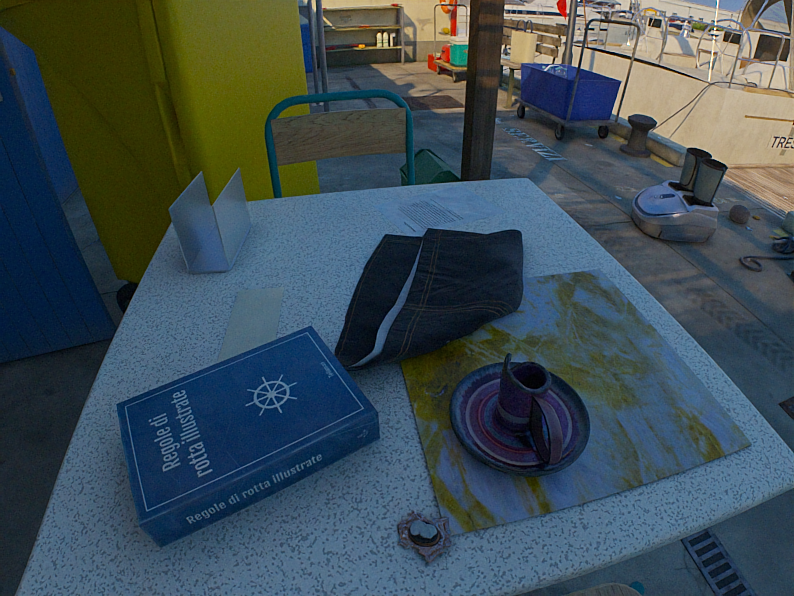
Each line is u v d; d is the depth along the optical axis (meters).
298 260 0.578
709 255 1.985
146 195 1.238
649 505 0.295
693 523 0.279
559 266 0.561
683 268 1.888
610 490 0.306
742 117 3.833
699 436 0.338
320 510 0.303
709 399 0.370
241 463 0.294
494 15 1.279
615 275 0.543
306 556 0.274
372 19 6.593
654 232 2.083
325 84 3.230
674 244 2.068
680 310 1.638
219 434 0.314
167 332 0.462
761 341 1.470
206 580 0.256
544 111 3.528
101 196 1.271
